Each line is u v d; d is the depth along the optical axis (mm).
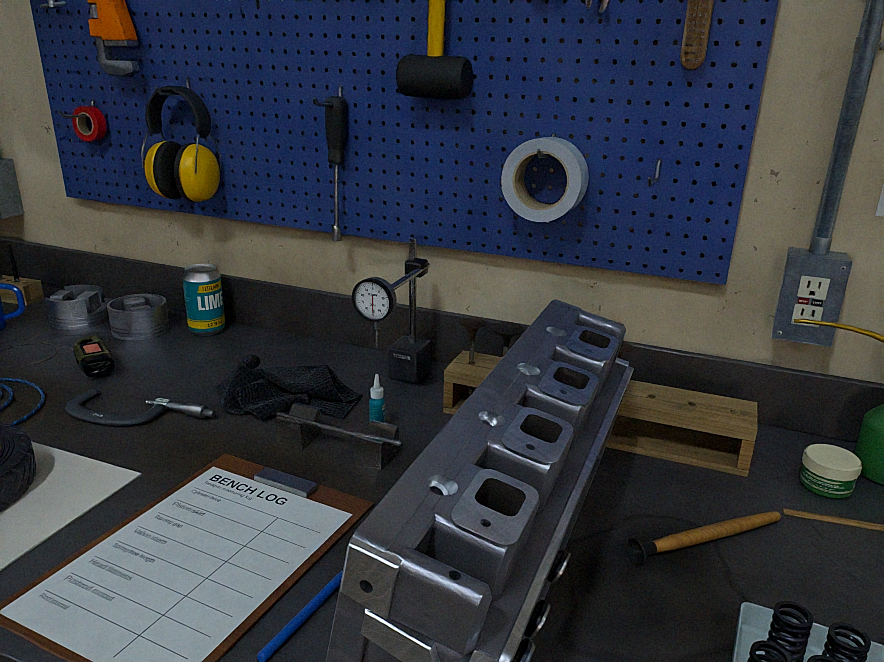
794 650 631
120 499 864
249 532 804
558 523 598
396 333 1258
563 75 1014
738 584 750
